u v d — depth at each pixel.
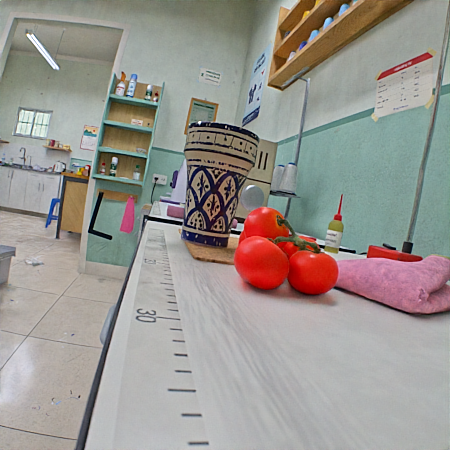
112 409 0.060
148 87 2.150
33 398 0.821
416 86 0.572
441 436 0.060
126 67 2.159
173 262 0.229
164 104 2.286
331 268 0.191
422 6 0.531
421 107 0.559
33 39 2.864
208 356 0.097
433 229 0.510
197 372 0.085
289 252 0.233
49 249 2.774
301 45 1.114
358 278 0.217
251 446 0.057
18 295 1.570
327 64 1.006
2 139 4.428
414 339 0.138
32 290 1.705
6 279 1.696
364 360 0.109
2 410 0.708
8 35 1.842
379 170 0.695
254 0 2.318
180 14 2.187
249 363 0.097
